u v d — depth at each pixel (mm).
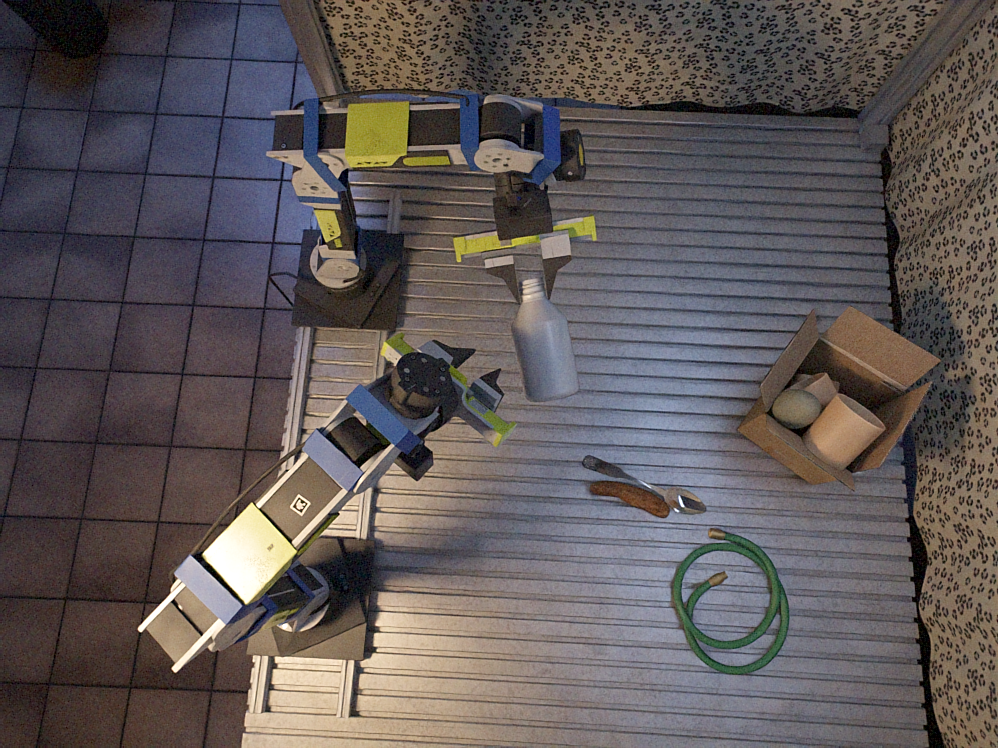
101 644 1908
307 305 1329
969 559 1127
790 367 1129
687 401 1309
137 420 2051
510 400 1311
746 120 1446
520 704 1189
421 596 1230
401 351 899
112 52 2341
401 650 1221
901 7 1197
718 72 1361
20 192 2224
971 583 1106
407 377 754
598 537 1252
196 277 2155
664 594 1228
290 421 1283
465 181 1417
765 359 1327
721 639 1211
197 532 1976
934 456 1227
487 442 1305
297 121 892
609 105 2287
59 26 2191
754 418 1190
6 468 2021
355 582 1210
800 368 1286
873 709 1184
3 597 1941
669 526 1267
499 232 871
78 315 2128
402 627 1219
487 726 1181
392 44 1331
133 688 1884
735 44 1286
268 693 1195
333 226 1056
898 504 1263
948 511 1160
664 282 1364
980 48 1152
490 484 1275
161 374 2085
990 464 1080
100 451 2031
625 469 1280
